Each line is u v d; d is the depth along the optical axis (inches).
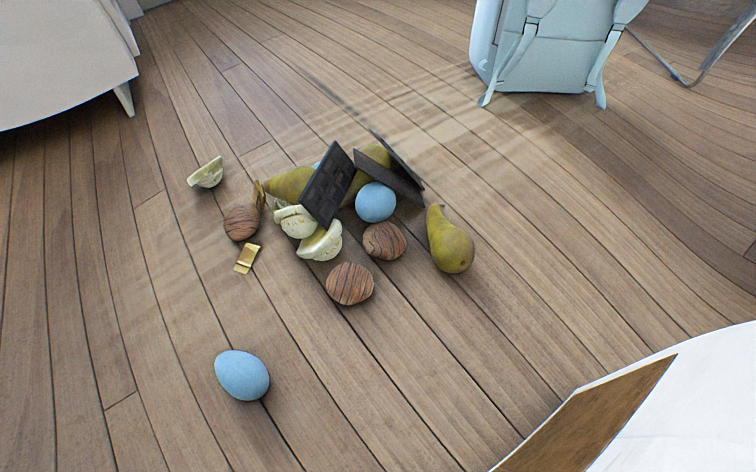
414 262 20.42
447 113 27.77
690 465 5.23
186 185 24.37
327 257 19.56
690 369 7.21
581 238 21.01
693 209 22.27
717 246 20.34
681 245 20.48
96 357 17.21
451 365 17.21
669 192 23.24
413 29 37.14
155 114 30.25
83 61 24.18
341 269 18.60
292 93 29.96
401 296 19.33
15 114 23.92
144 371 16.93
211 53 36.71
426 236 21.34
